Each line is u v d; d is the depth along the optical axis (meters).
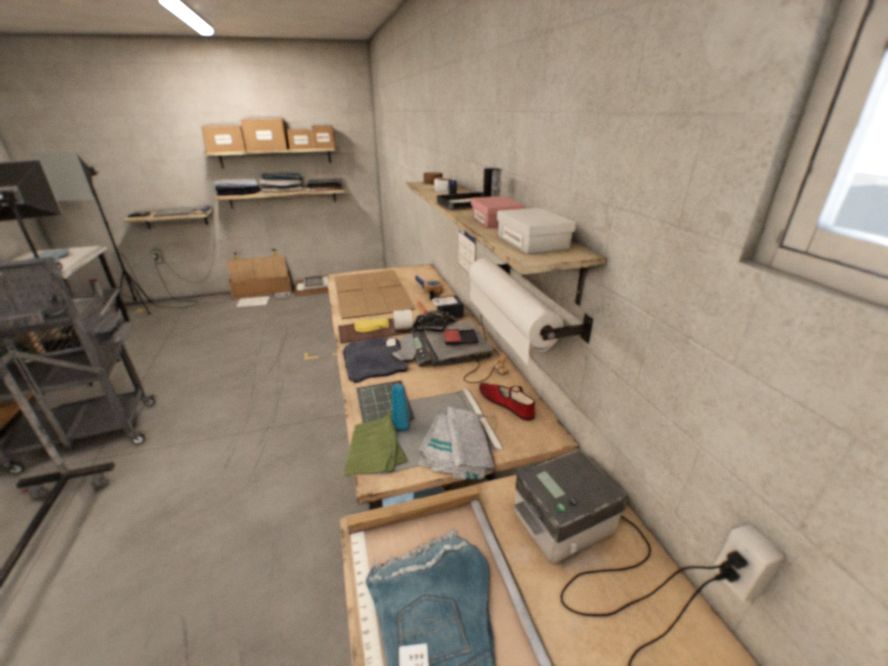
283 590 1.780
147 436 2.630
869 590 0.586
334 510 2.140
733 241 0.718
